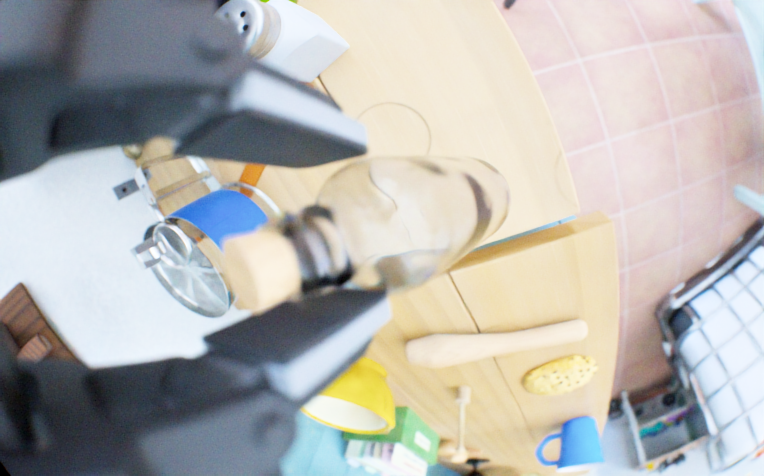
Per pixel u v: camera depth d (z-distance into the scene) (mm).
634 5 585
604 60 755
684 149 825
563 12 697
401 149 214
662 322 1153
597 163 962
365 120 206
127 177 260
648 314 1278
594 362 297
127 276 233
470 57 171
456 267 269
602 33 699
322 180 237
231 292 189
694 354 828
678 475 797
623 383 1649
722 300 834
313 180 239
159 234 164
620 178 968
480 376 343
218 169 250
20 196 104
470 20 156
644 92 769
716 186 844
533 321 280
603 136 905
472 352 272
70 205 175
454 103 190
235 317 364
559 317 272
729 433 359
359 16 165
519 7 726
